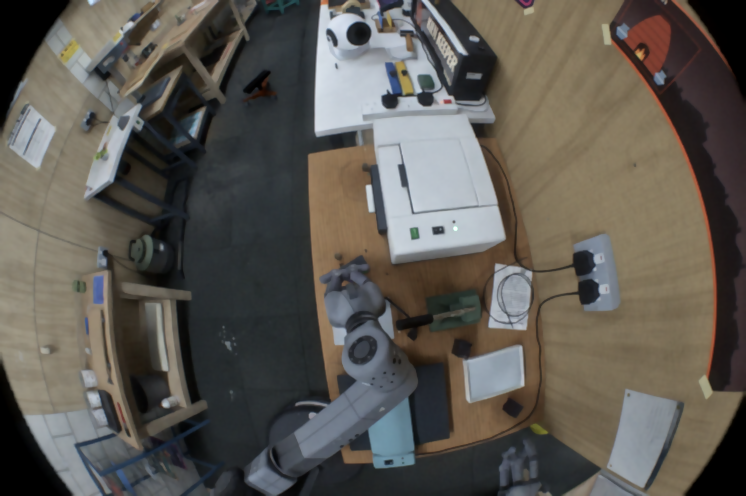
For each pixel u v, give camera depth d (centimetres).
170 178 172.3
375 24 83.8
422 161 55.2
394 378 32.0
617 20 13.0
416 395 54.8
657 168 19.5
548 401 53.2
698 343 10.3
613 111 25.6
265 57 204.0
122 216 115.8
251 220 159.6
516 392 56.1
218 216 161.3
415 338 58.4
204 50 192.3
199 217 161.8
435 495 112.1
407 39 75.0
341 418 33.6
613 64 20.3
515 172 67.4
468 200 52.9
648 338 22.7
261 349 140.3
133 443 50.8
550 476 106.4
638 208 25.7
